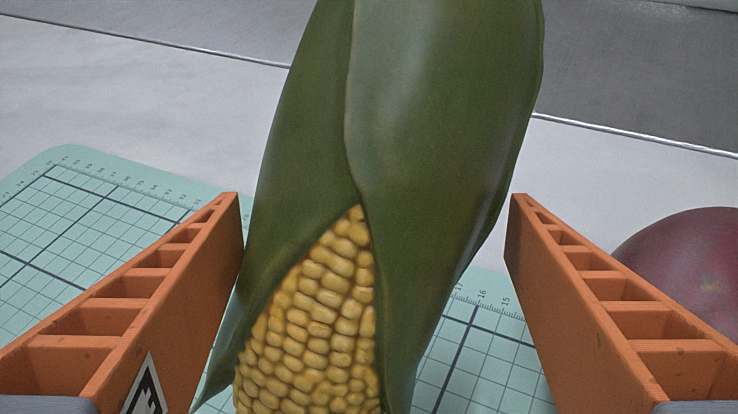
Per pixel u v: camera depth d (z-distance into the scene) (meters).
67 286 0.239
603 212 0.256
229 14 0.454
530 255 0.114
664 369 0.074
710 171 0.273
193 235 0.112
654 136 0.297
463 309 0.218
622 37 0.383
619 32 0.389
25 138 0.335
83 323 0.084
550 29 0.398
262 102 0.347
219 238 0.116
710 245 0.145
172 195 0.281
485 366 0.198
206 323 0.107
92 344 0.074
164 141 0.322
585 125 0.310
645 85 0.335
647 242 0.158
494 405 0.187
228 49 0.406
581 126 0.311
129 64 0.399
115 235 0.261
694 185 0.266
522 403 0.187
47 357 0.074
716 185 0.265
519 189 0.272
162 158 0.310
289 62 0.385
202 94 0.360
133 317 0.084
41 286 0.240
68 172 0.301
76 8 0.488
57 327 0.079
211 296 0.110
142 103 0.356
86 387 0.065
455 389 0.193
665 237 0.155
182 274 0.094
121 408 0.070
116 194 0.284
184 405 0.094
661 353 0.073
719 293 0.136
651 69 0.349
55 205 0.281
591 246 0.103
